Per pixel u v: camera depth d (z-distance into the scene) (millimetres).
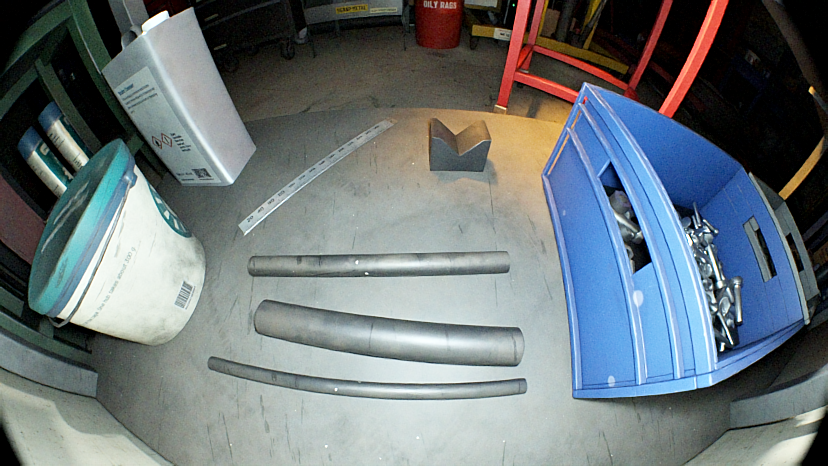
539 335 244
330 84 885
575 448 179
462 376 227
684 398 178
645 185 137
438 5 873
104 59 180
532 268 282
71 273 87
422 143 393
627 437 173
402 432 201
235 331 246
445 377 227
